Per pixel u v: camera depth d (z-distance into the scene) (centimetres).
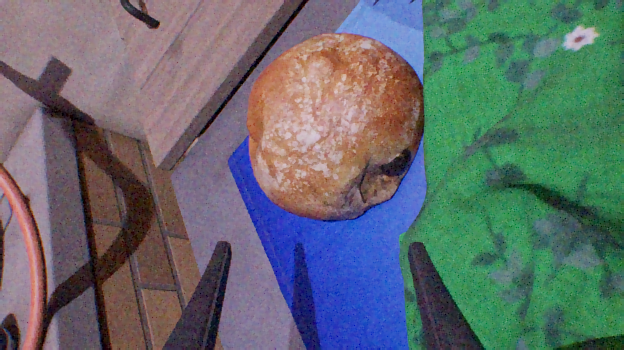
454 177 16.6
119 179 78.2
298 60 21.7
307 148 20.6
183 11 41.8
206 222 33.4
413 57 24.8
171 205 82.7
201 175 35.4
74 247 61.2
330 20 30.2
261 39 33.7
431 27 22.6
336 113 20.3
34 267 51.5
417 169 22.8
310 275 25.5
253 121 23.7
